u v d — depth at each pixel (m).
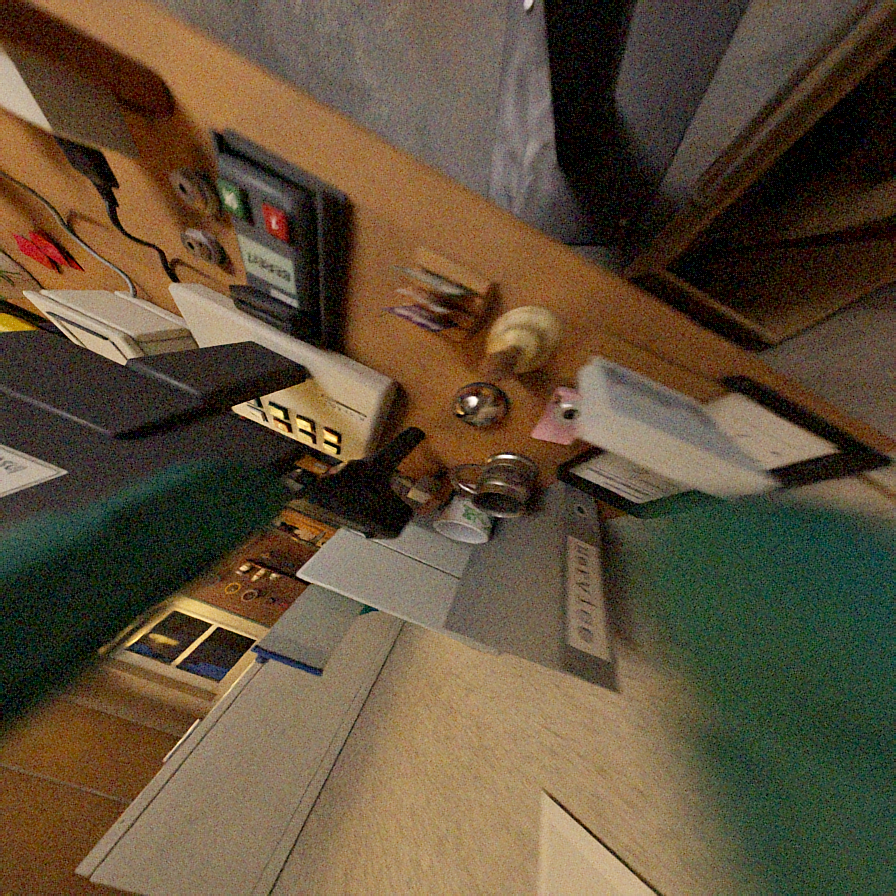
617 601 0.356
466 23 0.533
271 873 0.565
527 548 0.366
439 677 0.579
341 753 0.717
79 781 0.943
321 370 0.330
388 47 0.586
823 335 0.371
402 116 0.660
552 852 0.241
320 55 0.625
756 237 0.552
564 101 0.433
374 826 0.443
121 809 0.909
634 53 0.498
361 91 0.649
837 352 0.338
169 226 0.285
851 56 0.280
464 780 0.364
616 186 0.633
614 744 0.259
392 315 0.284
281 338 0.314
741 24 0.453
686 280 0.604
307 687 0.780
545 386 0.293
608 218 0.679
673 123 0.542
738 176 0.335
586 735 0.283
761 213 0.525
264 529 0.063
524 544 0.380
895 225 0.272
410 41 0.571
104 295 0.357
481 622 0.337
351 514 0.264
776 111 0.420
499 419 0.331
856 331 0.336
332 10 0.571
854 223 0.432
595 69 0.370
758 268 0.582
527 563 0.341
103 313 0.334
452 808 0.351
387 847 0.394
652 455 0.123
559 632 0.229
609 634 0.247
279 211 0.200
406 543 0.548
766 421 0.241
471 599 0.400
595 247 0.739
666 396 0.170
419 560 0.537
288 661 0.382
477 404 0.300
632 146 0.581
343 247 0.239
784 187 0.458
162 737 1.279
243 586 1.823
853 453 0.240
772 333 0.417
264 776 0.645
